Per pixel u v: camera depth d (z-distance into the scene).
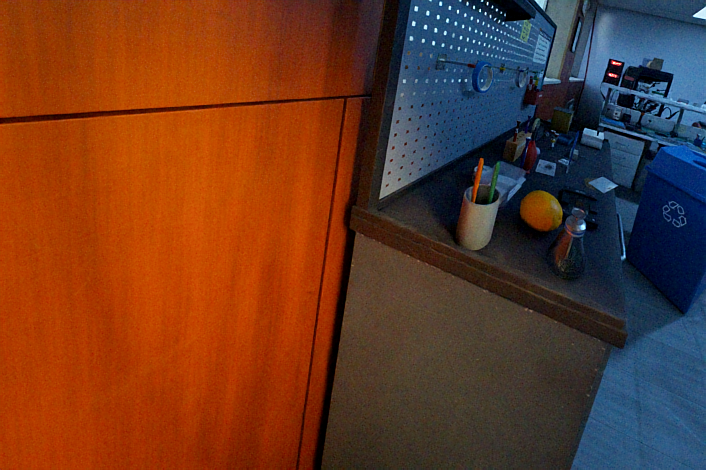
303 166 0.326
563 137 1.102
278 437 0.401
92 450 0.221
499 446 0.372
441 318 0.371
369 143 0.367
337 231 0.402
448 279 0.362
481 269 0.344
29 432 0.189
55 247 0.179
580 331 0.327
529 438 0.360
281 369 0.374
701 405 0.910
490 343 0.358
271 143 0.286
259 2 0.245
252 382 0.338
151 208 0.216
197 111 0.226
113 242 0.202
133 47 0.187
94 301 0.201
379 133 0.363
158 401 0.253
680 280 1.298
